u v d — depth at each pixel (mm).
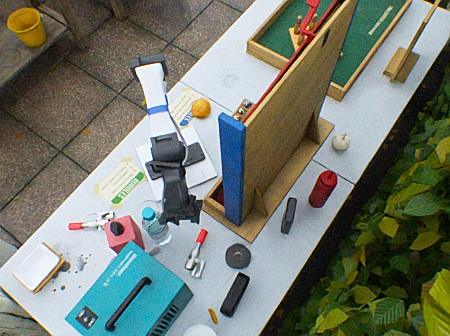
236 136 704
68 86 2393
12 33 2355
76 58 2489
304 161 1269
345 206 1997
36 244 1198
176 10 2644
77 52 2510
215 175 1264
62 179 2119
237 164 803
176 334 1073
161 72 946
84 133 2242
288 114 911
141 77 934
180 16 2618
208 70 1468
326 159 1289
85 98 2350
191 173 1270
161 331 1022
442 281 279
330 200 1227
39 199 2073
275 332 1747
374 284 991
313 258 1893
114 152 1329
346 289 939
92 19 2634
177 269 1150
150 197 1252
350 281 944
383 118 1350
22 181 2122
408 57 1432
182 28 2570
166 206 1012
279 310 1788
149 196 1254
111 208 1239
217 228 1200
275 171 1185
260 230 1176
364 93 1398
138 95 2346
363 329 656
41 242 1200
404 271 782
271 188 1232
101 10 2668
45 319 1102
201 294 1117
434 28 1520
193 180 1259
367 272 926
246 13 1589
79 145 2209
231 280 1131
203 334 1000
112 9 2670
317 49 808
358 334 546
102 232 1207
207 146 1326
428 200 609
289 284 1120
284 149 1112
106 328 850
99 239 1198
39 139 2235
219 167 1290
